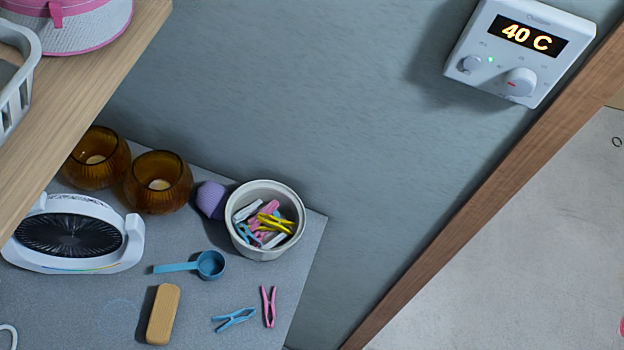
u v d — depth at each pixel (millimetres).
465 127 765
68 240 831
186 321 906
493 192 838
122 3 639
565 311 2028
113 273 925
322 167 943
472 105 730
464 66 650
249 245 929
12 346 834
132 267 936
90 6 589
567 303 2047
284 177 1004
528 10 574
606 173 2417
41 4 563
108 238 843
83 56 643
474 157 807
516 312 1990
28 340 848
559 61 609
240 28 751
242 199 992
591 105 657
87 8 588
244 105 878
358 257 1154
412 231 1013
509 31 598
